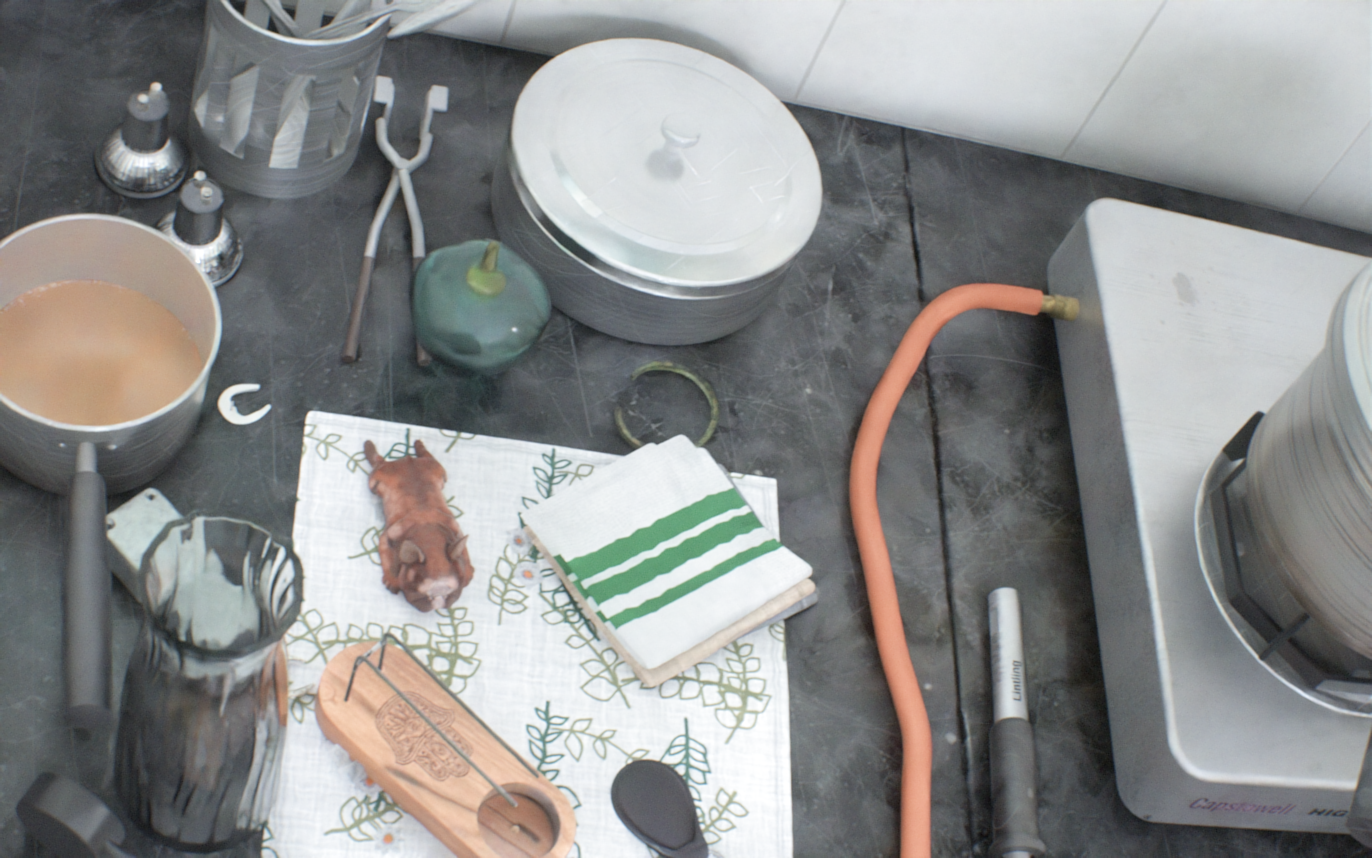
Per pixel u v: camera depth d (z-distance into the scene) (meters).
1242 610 1.043
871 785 1.019
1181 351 1.145
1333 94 1.275
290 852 0.904
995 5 1.210
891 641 1.055
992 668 1.073
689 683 1.018
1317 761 1.006
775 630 1.054
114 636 0.939
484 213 1.157
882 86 1.273
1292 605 1.061
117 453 0.940
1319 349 1.185
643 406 1.113
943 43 1.239
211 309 0.980
